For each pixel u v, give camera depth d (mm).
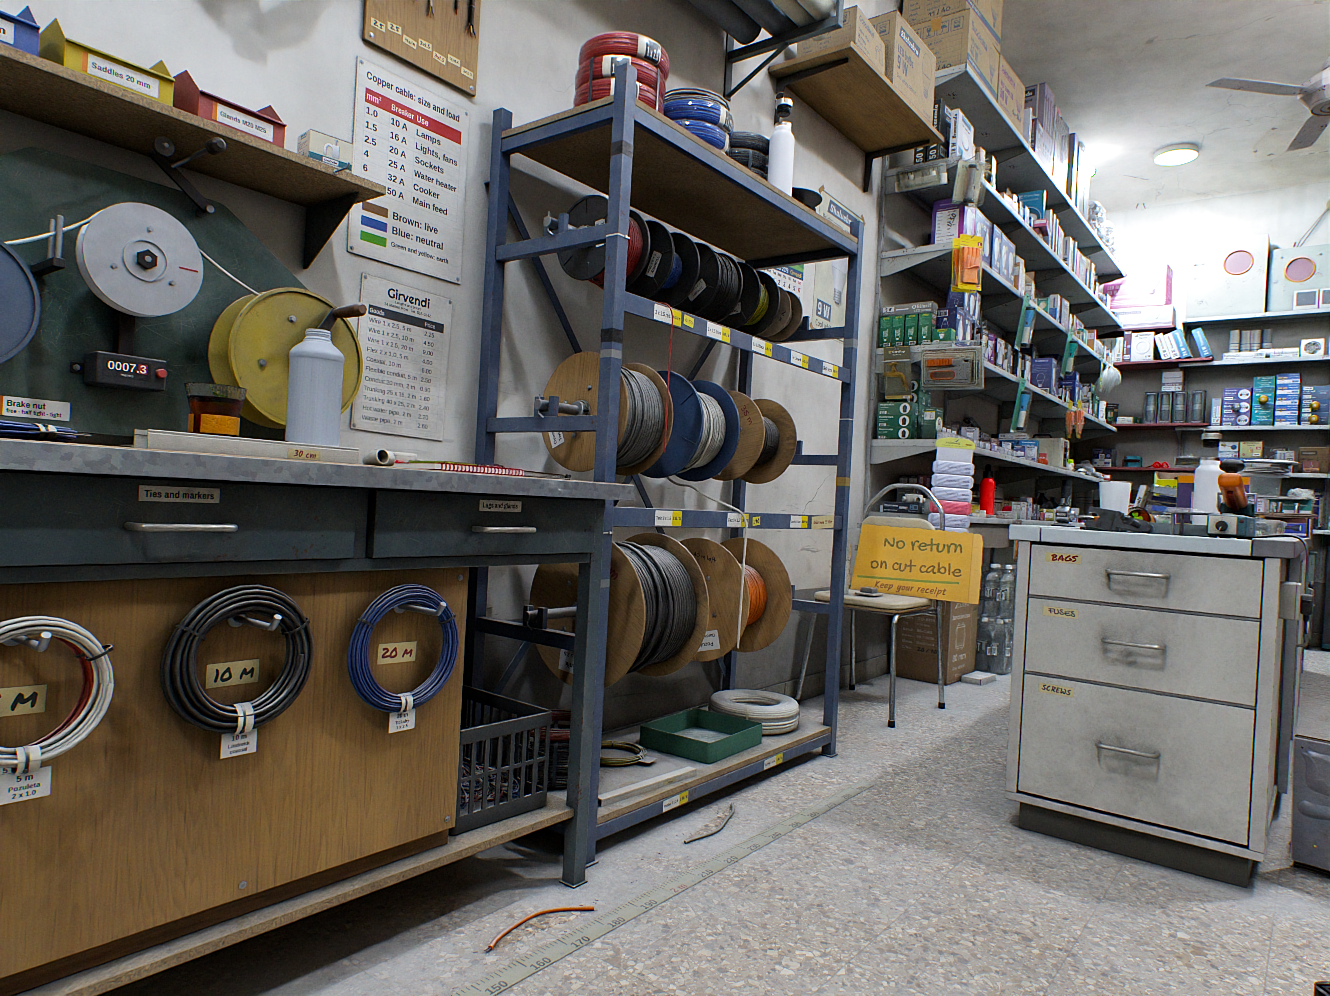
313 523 1272
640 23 2609
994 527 4455
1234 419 6398
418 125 1996
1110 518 2250
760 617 2687
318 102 1804
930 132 3622
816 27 2759
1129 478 7036
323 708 1344
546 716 1772
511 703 1867
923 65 3520
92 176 1389
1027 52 4967
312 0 1784
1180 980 1542
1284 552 1897
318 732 1339
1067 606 2174
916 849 2078
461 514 1489
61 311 1363
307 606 1315
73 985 1080
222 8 1643
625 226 1890
